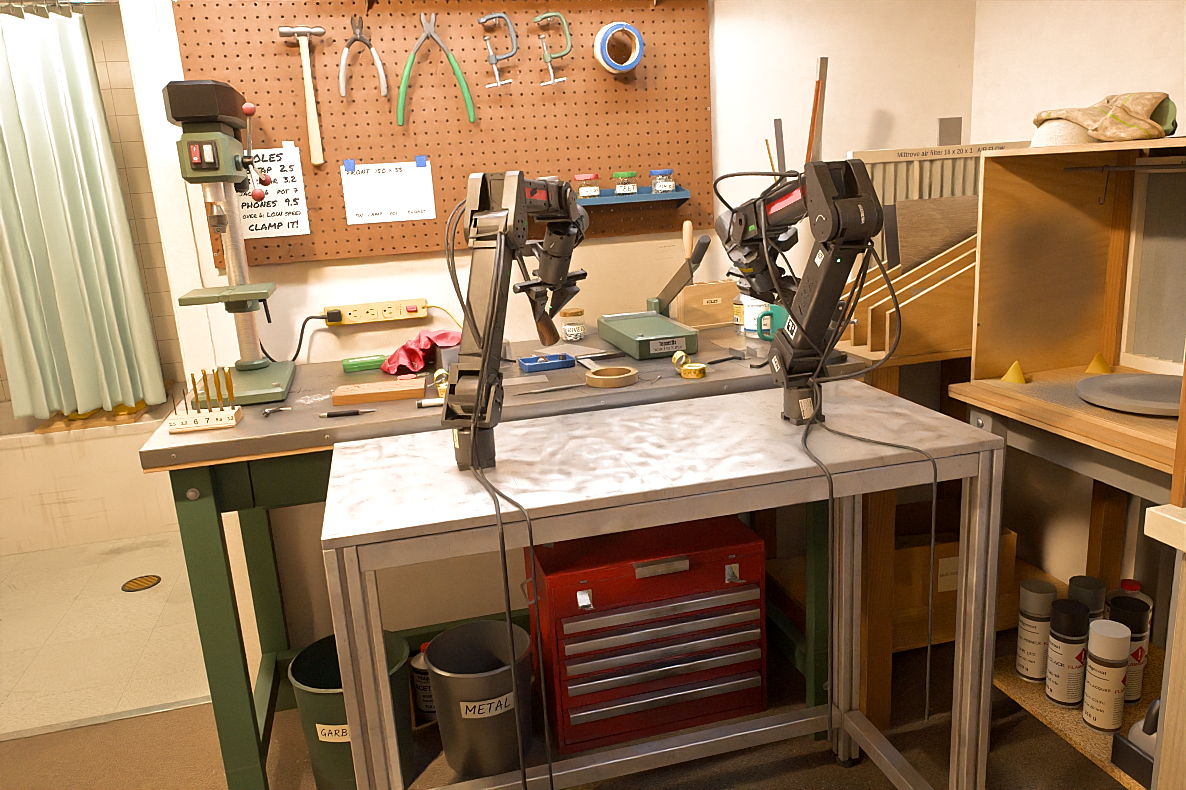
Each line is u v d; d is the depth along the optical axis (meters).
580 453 1.334
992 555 1.324
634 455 1.308
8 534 3.257
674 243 2.227
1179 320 1.625
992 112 2.279
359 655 1.113
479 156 2.036
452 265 1.312
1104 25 1.912
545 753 1.951
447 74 1.980
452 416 1.314
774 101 2.211
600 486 1.187
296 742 2.046
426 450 1.398
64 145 3.064
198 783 1.924
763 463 1.237
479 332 1.304
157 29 1.829
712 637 1.944
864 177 1.248
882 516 1.827
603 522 1.157
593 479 1.216
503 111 2.028
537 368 1.810
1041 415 1.505
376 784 1.159
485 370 1.191
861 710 1.946
